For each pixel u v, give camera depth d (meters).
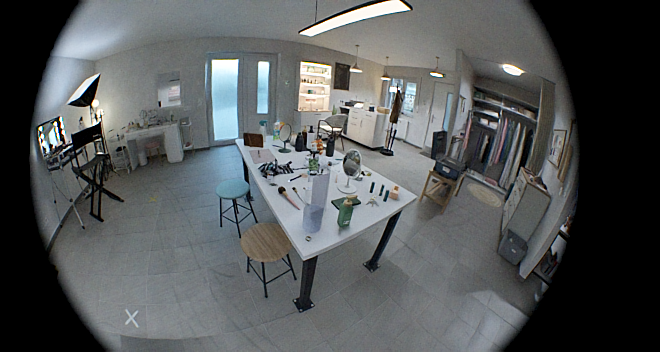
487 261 0.990
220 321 0.752
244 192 1.477
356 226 0.757
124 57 1.865
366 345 0.645
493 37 0.884
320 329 0.792
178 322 0.628
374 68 5.101
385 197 0.930
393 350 0.563
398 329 0.710
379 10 0.810
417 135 4.751
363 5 0.805
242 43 3.132
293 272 1.132
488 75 2.183
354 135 4.597
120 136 2.007
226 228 1.624
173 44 2.403
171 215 1.629
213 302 0.878
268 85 3.990
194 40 2.604
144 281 0.800
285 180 1.122
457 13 0.923
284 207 0.868
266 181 1.094
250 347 0.622
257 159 1.396
